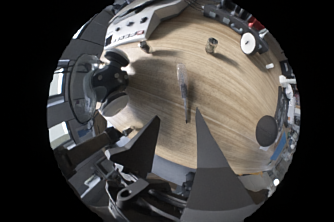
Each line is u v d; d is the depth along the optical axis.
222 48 0.101
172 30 0.110
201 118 0.056
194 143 0.171
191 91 0.146
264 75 0.076
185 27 0.100
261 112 0.108
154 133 0.090
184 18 0.085
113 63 0.102
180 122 0.166
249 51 0.058
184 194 0.186
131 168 0.056
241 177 0.846
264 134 0.078
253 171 0.146
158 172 0.384
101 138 0.173
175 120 0.167
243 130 0.136
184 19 0.087
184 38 0.114
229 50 0.097
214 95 0.137
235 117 0.136
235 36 0.070
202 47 0.114
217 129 0.152
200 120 0.054
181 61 0.134
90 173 0.577
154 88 0.160
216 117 0.147
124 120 0.203
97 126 0.647
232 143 0.150
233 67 0.109
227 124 0.144
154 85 0.158
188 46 0.120
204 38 0.103
